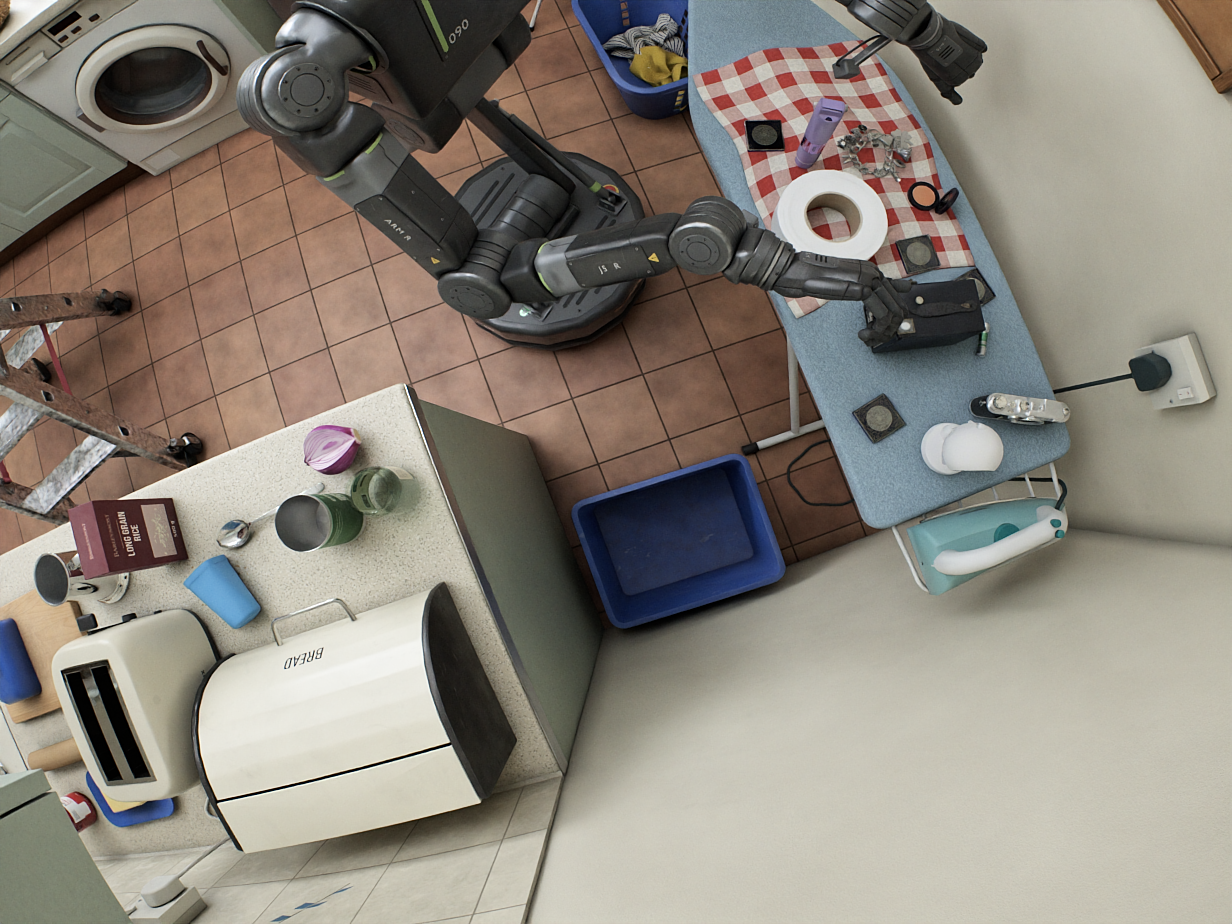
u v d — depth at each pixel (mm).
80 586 756
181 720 712
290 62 513
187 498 856
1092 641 668
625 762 835
